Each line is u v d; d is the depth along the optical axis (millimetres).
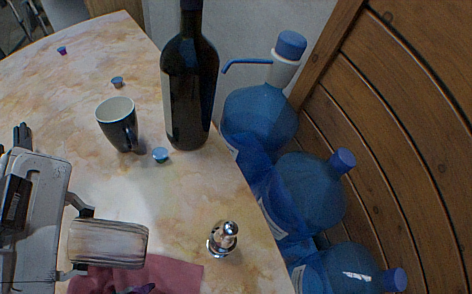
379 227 503
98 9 607
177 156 431
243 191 430
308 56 370
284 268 425
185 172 430
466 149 174
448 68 126
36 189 195
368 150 412
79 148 431
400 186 371
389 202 429
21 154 173
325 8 222
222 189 429
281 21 341
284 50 291
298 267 671
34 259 205
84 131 433
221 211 427
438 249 326
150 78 442
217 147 433
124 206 426
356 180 510
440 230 305
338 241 720
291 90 523
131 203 426
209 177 430
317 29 282
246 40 510
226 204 428
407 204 373
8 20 1266
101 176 428
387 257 513
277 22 354
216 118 1128
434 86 165
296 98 517
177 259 423
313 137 579
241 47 558
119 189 427
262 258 425
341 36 244
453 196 242
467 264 257
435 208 298
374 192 465
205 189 429
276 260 425
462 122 157
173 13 661
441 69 137
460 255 272
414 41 142
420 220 353
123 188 428
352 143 449
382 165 393
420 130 244
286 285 423
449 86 143
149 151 431
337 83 362
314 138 578
